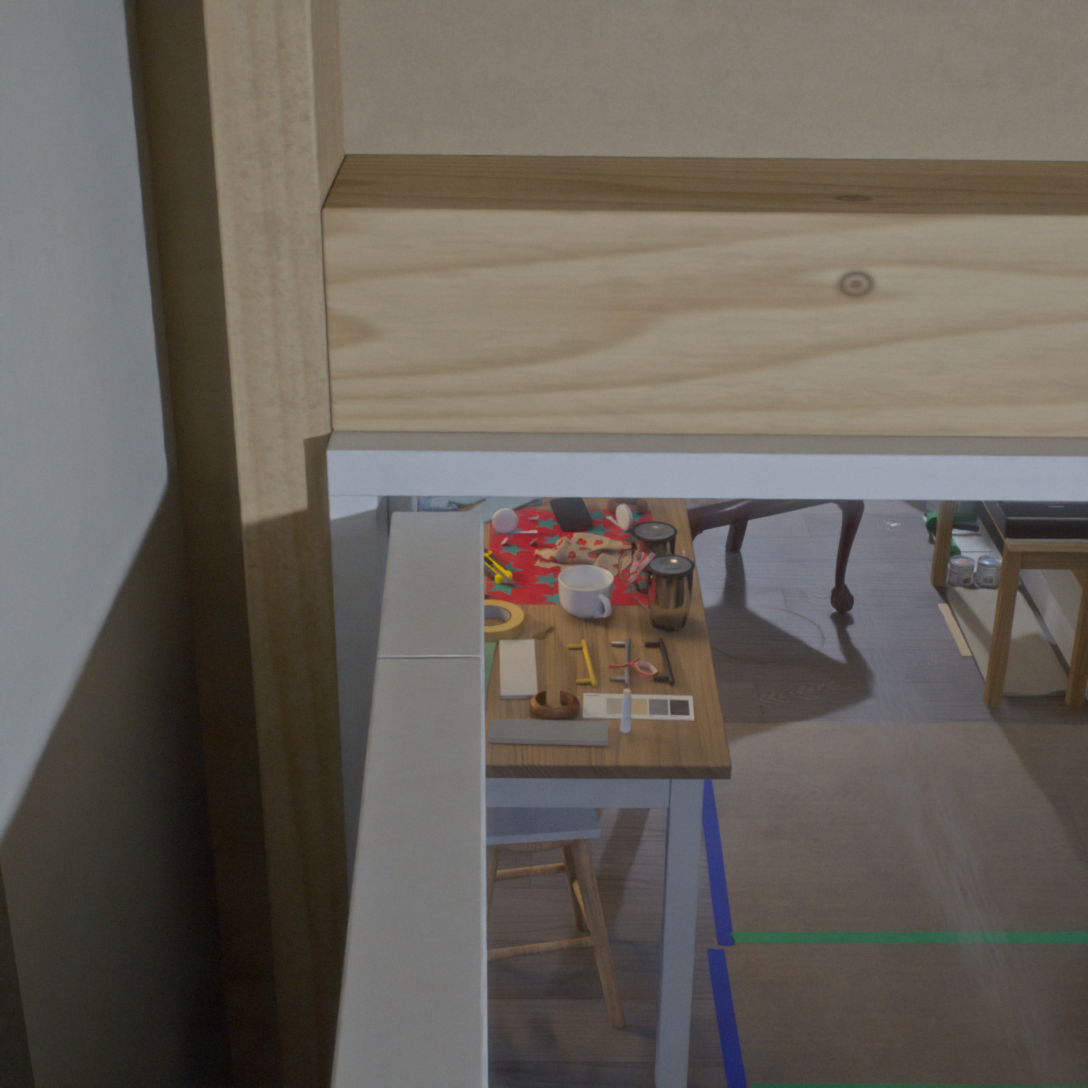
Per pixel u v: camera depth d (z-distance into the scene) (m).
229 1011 0.920
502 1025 3.391
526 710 3.007
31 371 0.559
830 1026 3.398
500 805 2.946
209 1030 0.872
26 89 0.551
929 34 0.705
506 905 3.731
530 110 0.717
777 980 3.519
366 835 0.477
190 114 0.717
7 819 0.537
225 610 0.817
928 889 3.797
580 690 3.071
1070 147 0.725
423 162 0.711
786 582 5.131
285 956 0.794
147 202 0.721
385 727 0.528
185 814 0.808
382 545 0.699
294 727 0.741
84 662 0.626
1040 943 3.635
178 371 0.765
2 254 0.528
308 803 0.758
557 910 3.717
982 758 4.276
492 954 3.290
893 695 4.547
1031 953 3.605
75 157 0.609
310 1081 0.826
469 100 0.715
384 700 0.542
